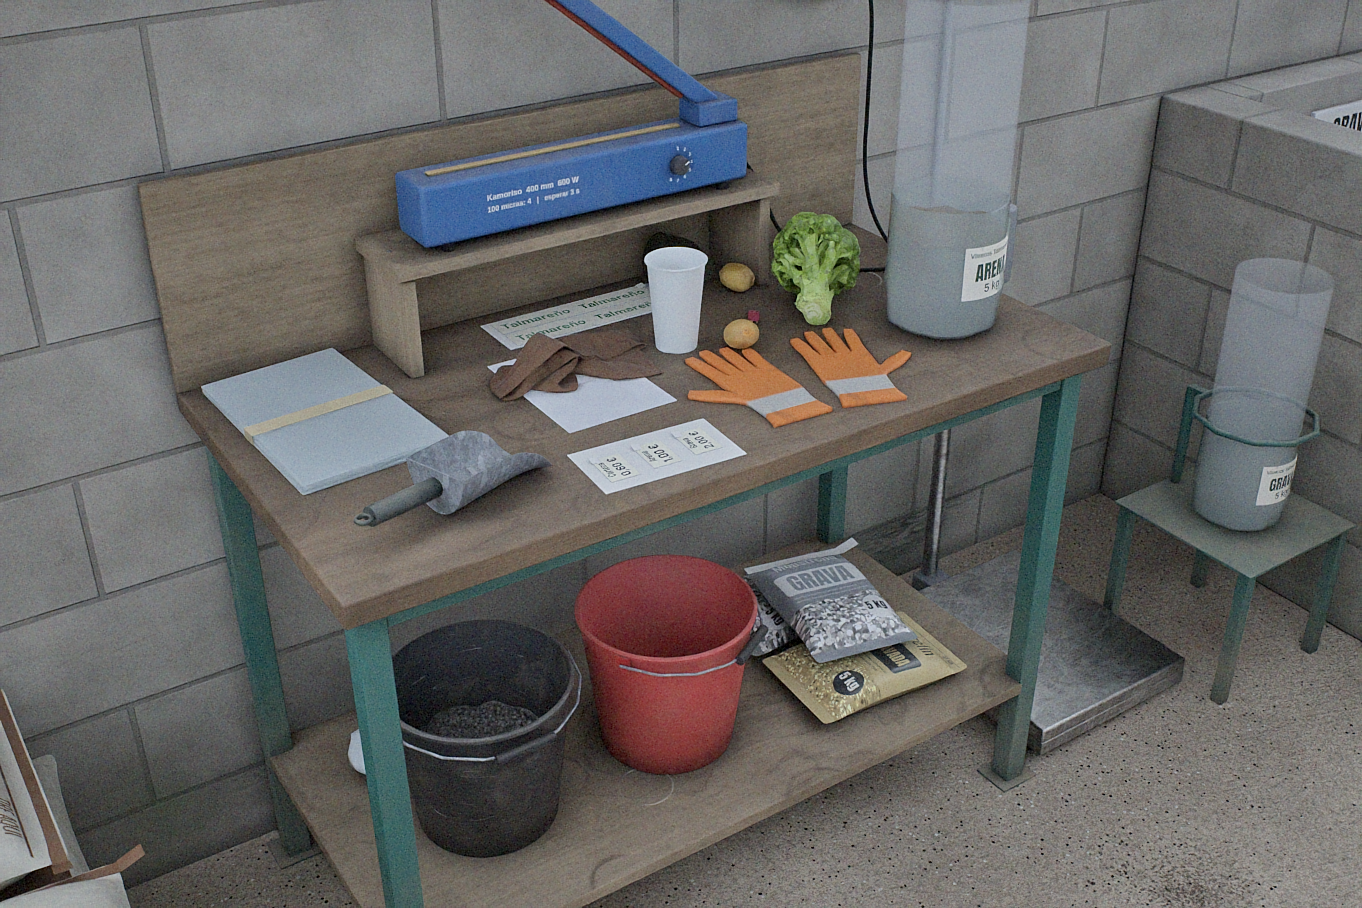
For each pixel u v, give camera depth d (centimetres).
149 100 183.2
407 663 211.8
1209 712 269.1
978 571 296.7
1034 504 227.1
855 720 234.2
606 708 220.4
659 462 181.3
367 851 208.9
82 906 157.8
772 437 187.2
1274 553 262.0
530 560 166.9
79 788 218.9
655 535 264.6
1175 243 300.1
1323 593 277.4
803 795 220.6
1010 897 229.7
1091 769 255.8
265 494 175.3
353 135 200.6
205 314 196.4
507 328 216.9
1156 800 248.7
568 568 256.1
